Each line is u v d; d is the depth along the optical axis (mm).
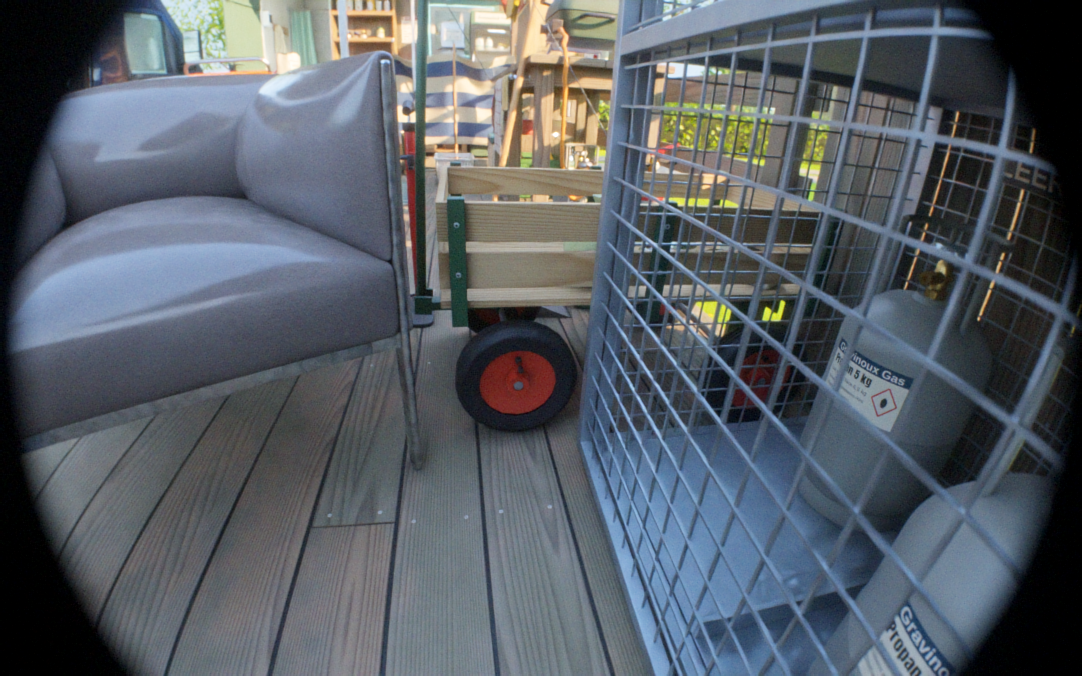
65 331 480
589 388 859
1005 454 288
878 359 632
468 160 3756
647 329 570
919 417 612
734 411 1052
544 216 830
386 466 916
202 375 597
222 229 649
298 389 1133
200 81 905
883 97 895
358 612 640
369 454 944
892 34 208
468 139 4610
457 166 1211
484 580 705
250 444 942
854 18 267
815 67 629
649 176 1300
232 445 934
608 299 782
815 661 448
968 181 731
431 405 1106
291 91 702
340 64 644
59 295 488
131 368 534
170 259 575
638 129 664
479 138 4596
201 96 886
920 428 617
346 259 689
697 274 446
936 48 185
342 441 974
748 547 708
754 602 621
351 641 600
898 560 219
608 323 743
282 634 597
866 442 669
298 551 723
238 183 954
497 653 606
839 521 745
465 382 937
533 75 1694
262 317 621
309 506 810
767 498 804
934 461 640
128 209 689
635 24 599
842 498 260
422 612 650
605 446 915
